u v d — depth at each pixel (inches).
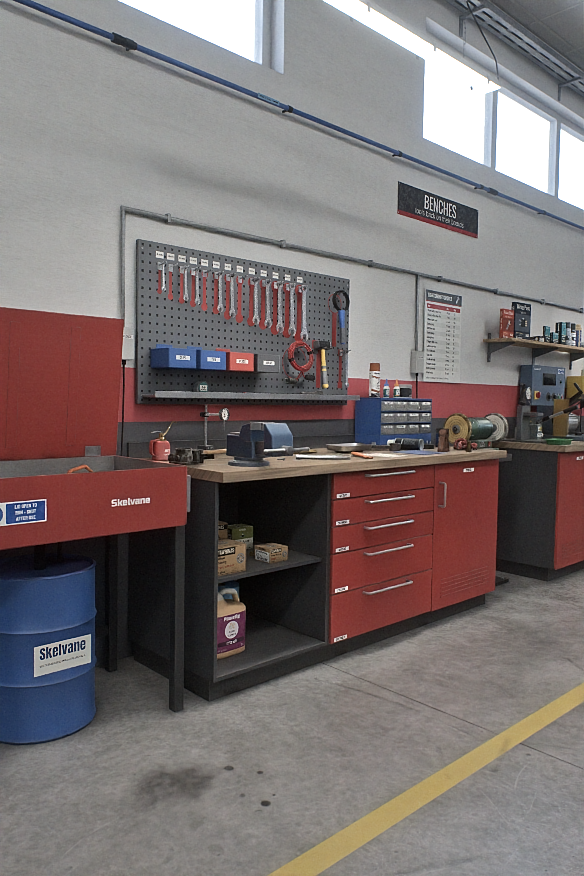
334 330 152.58
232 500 135.44
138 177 119.40
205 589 104.33
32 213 107.17
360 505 123.25
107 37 112.05
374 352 164.24
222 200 131.82
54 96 108.69
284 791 81.38
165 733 94.92
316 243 149.44
